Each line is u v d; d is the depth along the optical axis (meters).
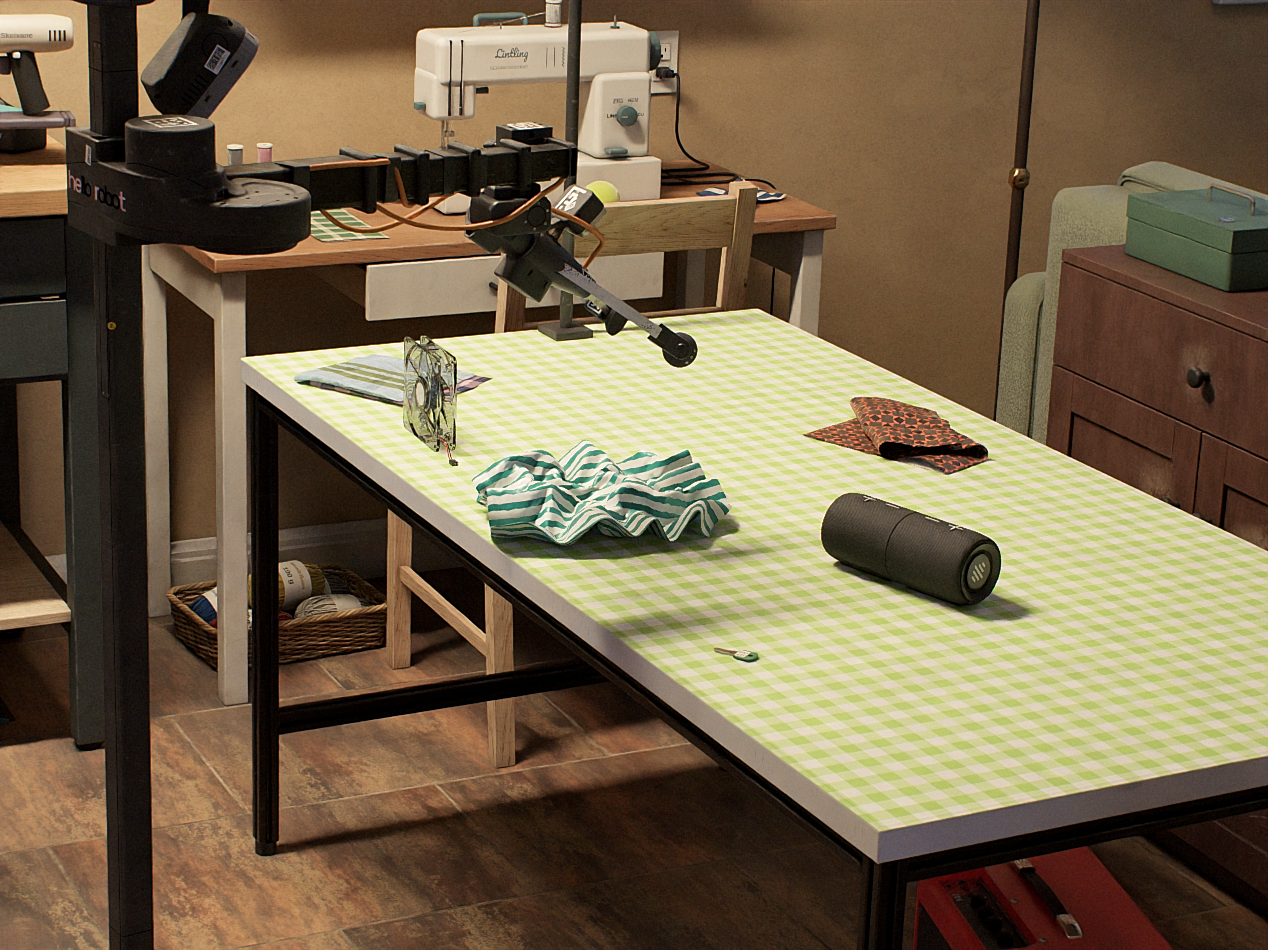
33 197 3.966
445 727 4.439
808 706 2.662
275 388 3.658
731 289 4.231
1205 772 2.560
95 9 2.625
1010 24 5.364
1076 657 2.813
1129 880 4.000
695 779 4.281
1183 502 3.908
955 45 5.323
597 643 2.863
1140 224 4.050
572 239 3.901
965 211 5.445
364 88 4.821
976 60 5.354
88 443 4.151
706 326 4.025
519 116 4.965
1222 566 3.098
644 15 5.015
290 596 4.691
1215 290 3.898
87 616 4.232
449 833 4.064
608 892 3.900
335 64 4.785
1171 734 2.630
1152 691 2.733
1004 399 5.046
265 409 3.733
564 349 3.875
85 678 4.260
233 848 3.991
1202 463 3.859
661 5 5.024
